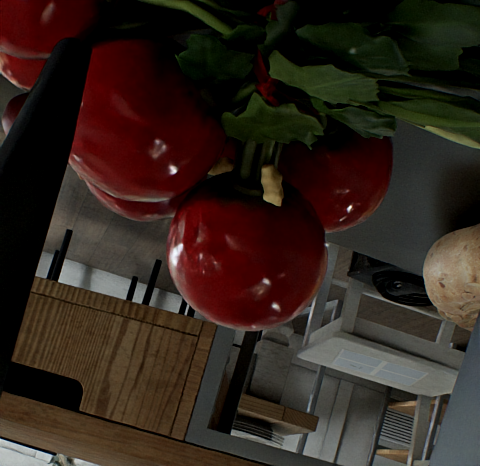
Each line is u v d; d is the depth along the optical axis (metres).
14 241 0.080
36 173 0.084
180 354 1.326
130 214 0.312
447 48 0.206
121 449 1.314
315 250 0.273
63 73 0.090
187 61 0.249
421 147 0.342
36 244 0.081
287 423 2.425
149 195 0.269
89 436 1.321
